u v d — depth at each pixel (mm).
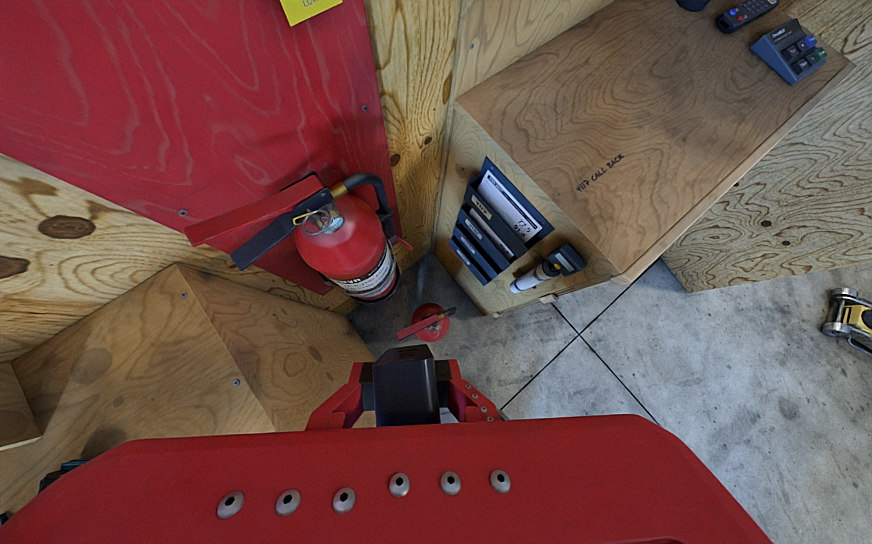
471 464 87
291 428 363
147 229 317
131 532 68
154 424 328
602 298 1352
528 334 1288
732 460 1194
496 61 470
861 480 1200
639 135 477
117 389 335
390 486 79
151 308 361
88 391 333
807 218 888
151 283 370
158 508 73
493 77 493
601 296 1354
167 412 332
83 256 295
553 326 1303
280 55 254
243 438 93
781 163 883
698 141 480
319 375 557
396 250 981
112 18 176
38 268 275
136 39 190
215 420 332
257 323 473
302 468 84
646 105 495
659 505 78
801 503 1165
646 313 1344
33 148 199
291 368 473
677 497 81
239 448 89
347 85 322
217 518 72
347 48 288
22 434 306
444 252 1170
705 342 1322
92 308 353
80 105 197
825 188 826
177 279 373
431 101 462
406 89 404
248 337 419
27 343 333
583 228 425
